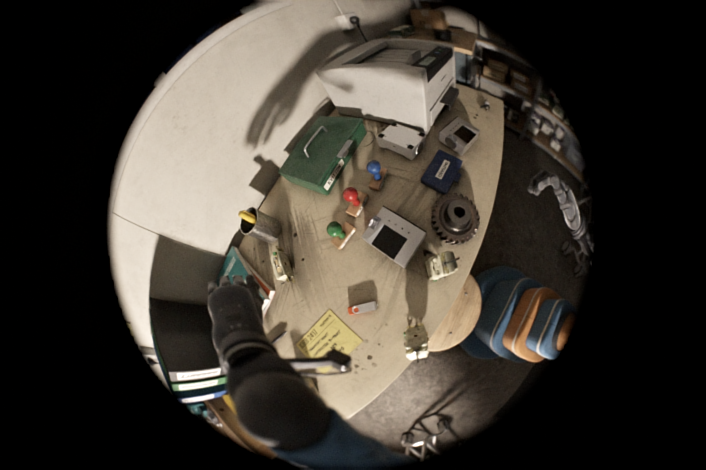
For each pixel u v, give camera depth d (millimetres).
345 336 342
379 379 283
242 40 191
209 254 455
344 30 369
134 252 189
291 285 425
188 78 156
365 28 418
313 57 395
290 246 461
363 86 372
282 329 395
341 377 309
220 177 399
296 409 57
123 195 127
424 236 328
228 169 411
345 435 53
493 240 886
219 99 272
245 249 525
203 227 408
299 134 561
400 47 382
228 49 184
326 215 452
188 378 160
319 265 416
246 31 173
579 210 106
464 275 301
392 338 311
